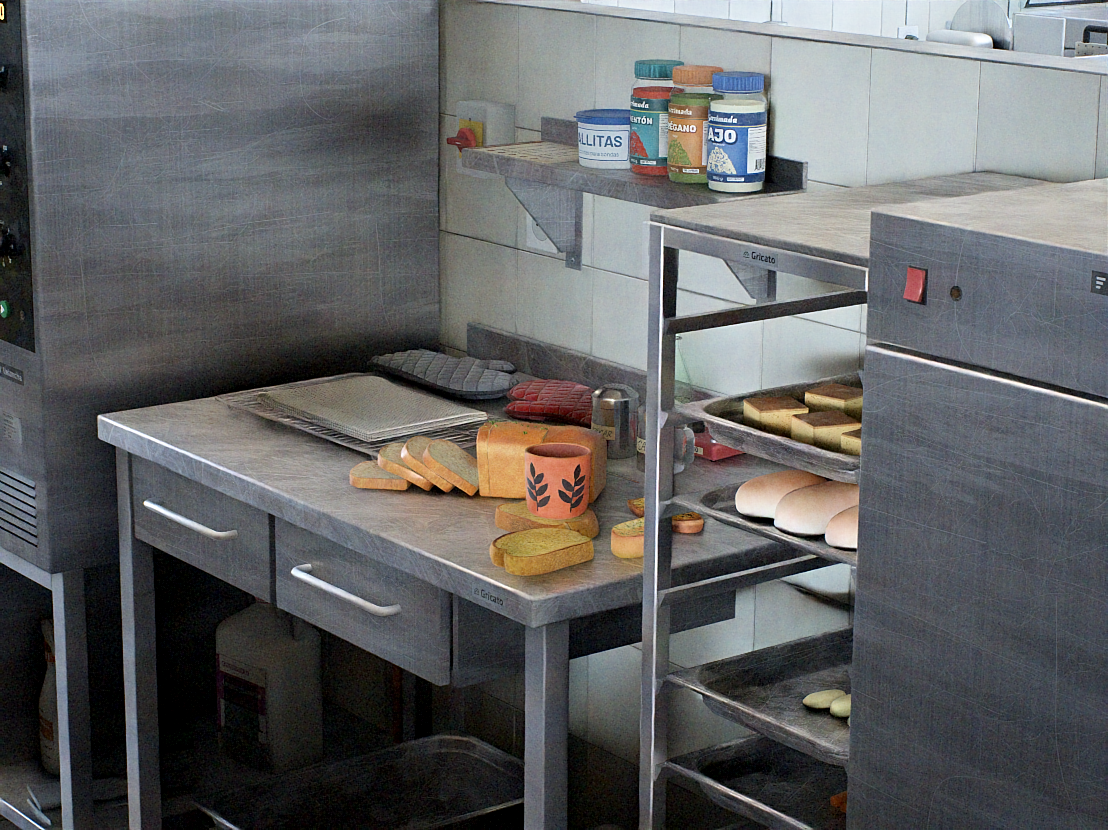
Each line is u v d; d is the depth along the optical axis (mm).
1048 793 2322
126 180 3906
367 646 3349
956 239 2320
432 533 3239
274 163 4065
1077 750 2286
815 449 2708
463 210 4250
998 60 3236
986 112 3271
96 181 3874
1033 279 2251
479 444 3387
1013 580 2319
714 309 3764
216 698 4706
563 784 3086
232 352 4088
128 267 3939
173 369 4026
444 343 4354
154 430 3748
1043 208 2410
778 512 2815
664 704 2992
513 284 4166
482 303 4245
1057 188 2534
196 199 3989
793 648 3085
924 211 2387
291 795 4074
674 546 3192
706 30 3688
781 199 2945
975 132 3292
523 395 3890
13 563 4120
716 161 3502
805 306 2992
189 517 3701
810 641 3102
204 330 4047
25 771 4427
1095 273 2192
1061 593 2274
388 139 4192
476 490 3422
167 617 4603
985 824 2394
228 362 4087
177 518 3660
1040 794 2331
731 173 3495
